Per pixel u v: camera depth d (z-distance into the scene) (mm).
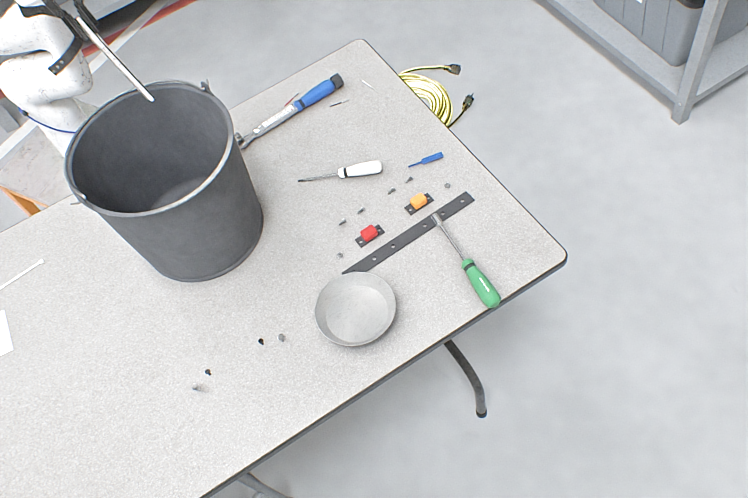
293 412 1272
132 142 1420
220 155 1482
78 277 1489
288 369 1315
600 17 2528
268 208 1509
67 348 1407
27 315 1459
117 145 1398
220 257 1387
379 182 1501
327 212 1482
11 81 1504
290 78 1693
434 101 2559
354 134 1578
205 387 1321
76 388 1360
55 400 1353
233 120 1651
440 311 1329
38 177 1772
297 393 1288
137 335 1398
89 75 1550
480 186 1459
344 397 1272
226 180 1271
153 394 1330
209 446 1263
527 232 1388
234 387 1313
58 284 1487
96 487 1257
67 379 1372
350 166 1509
